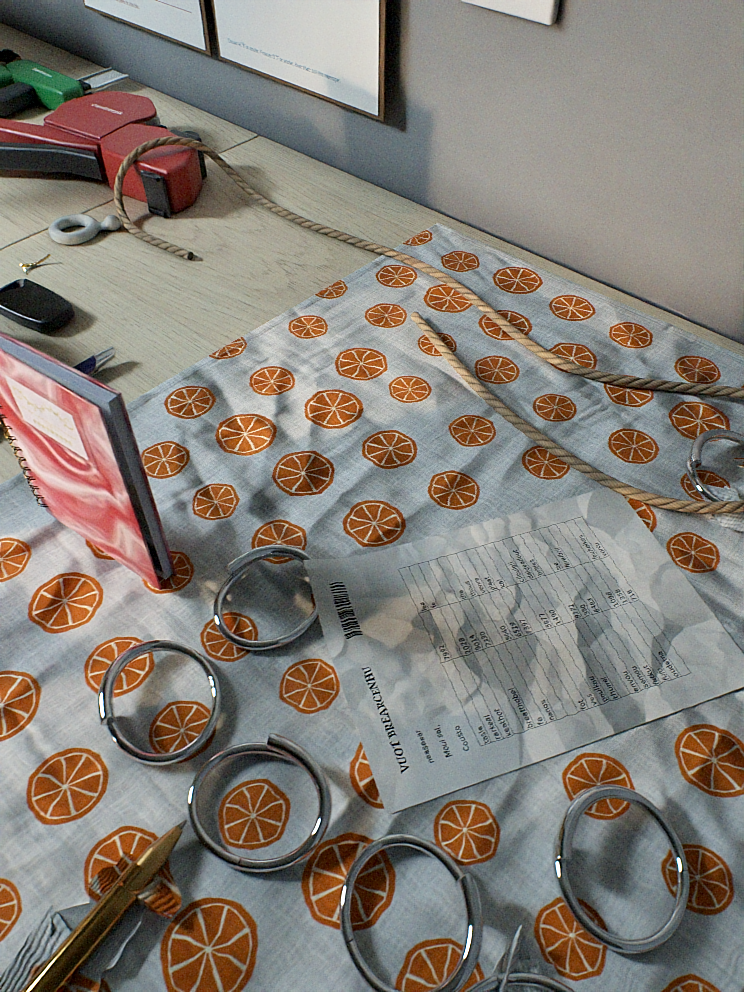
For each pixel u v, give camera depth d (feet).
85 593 1.498
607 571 1.526
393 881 1.155
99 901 1.105
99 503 1.404
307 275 2.221
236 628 1.445
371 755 1.281
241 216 2.440
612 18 1.796
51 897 1.143
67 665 1.395
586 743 1.294
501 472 1.705
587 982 1.069
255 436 1.782
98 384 1.199
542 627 1.440
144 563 1.456
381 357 1.970
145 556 1.429
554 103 2.007
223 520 1.616
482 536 1.585
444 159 2.342
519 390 1.883
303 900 1.139
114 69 3.231
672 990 1.063
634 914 1.125
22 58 3.317
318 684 1.368
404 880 1.156
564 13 1.864
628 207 2.027
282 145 2.768
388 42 2.247
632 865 1.169
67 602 1.484
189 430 1.796
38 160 2.542
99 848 1.188
